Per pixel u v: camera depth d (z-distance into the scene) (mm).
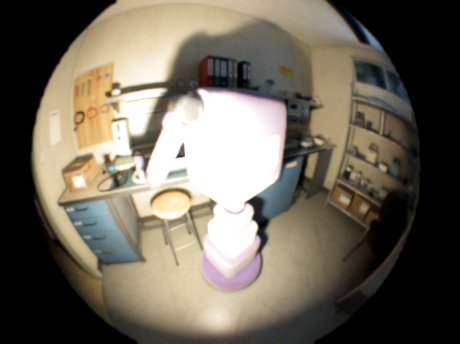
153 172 516
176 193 1183
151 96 948
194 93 504
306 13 740
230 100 395
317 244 1278
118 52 791
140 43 863
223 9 990
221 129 433
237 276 914
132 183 830
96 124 966
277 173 709
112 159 1187
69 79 528
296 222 1655
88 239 690
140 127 1225
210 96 445
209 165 533
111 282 723
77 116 804
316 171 1877
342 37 872
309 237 1397
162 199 1096
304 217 1723
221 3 867
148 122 1246
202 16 967
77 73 598
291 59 1672
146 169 579
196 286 945
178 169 958
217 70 1088
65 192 600
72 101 706
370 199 1134
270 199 1473
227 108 402
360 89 1220
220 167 488
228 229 796
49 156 428
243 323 611
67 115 692
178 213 965
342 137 1775
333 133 1920
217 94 419
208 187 589
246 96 416
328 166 2100
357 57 994
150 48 942
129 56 878
